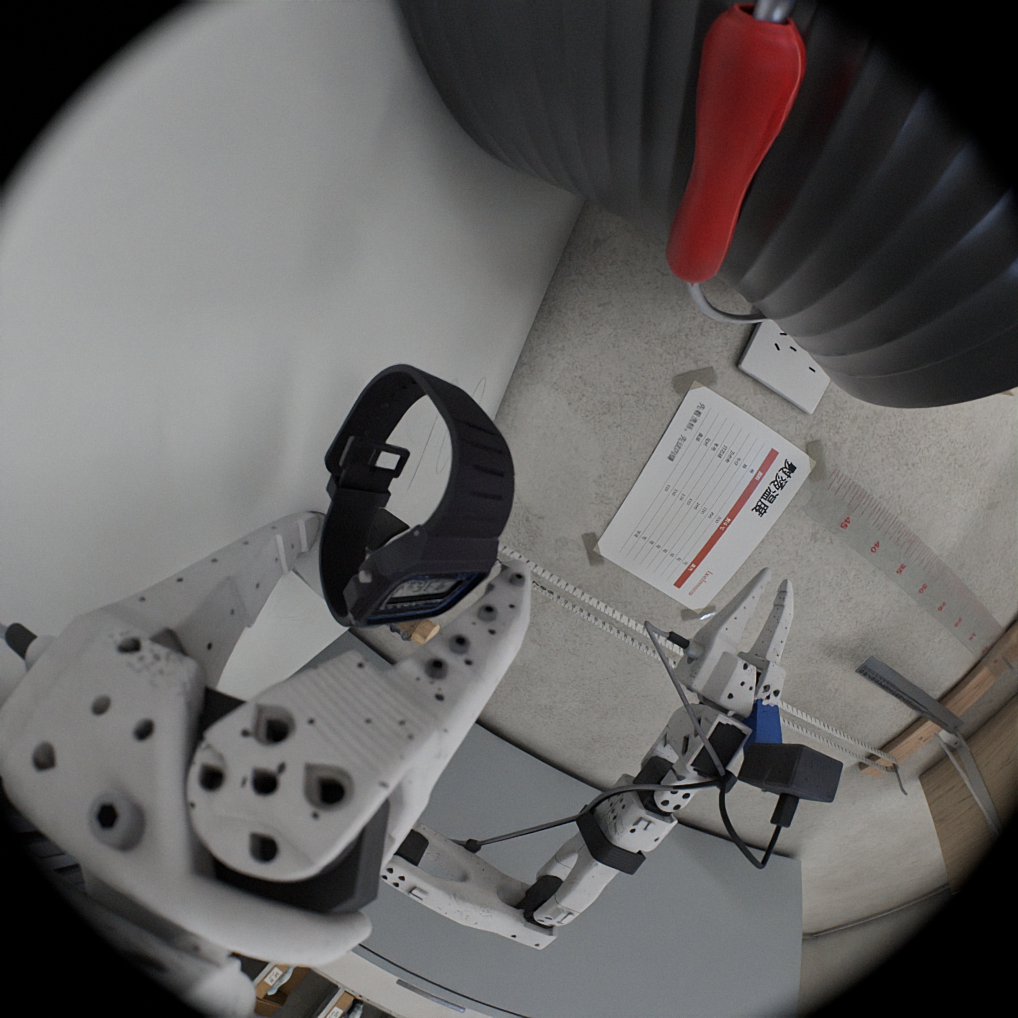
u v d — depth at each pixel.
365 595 0.071
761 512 0.311
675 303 0.285
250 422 0.130
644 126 0.068
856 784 0.333
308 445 0.170
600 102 0.067
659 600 0.388
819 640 0.317
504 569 0.096
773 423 0.283
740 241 0.090
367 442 0.096
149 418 0.086
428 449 0.295
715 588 0.355
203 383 0.100
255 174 0.071
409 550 0.068
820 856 0.403
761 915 0.308
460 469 0.067
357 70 0.066
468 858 0.204
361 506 0.107
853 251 0.056
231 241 0.080
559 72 0.062
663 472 0.341
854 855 0.364
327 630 0.286
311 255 0.111
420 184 0.130
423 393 0.102
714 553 0.344
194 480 0.115
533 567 0.392
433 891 0.158
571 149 0.097
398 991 0.699
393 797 0.054
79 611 0.076
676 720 0.207
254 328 0.108
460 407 0.078
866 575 0.275
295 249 0.103
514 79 0.071
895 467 0.235
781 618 0.200
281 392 0.137
